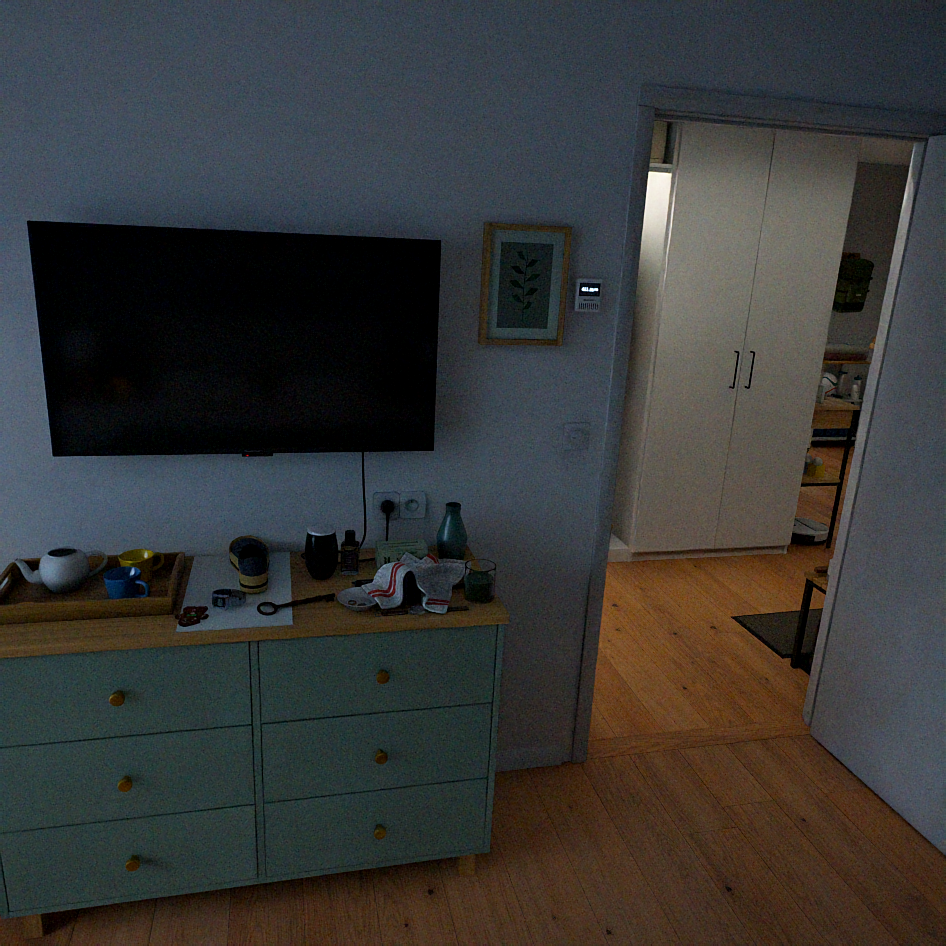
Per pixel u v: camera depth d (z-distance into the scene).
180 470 2.101
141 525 2.120
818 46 2.156
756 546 4.551
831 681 2.770
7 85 1.764
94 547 2.109
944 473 2.289
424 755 1.994
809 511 5.420
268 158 1.928
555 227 2.107
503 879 2.175
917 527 2.388
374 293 2.006
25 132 1.798
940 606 2.317
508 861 2.239
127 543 2.126
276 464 2.155
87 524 2.087
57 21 1.751
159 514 2.122
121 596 1.849
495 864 2.226
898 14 2.181
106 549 2.118
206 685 1.803
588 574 2.484
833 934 2.050
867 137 2.314
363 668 1.882
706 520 4.421
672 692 3.131
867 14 2.161
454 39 1.944
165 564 2.074
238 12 1.824
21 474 2.013
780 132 3.857
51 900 1.874
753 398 4.260
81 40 1.771
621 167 2.131
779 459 4.412
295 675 1.846
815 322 4.209
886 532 2.506
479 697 1.980
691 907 2.113
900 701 2.473
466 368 2.197
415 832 2.058
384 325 2.036
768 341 4.179
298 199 1.971
